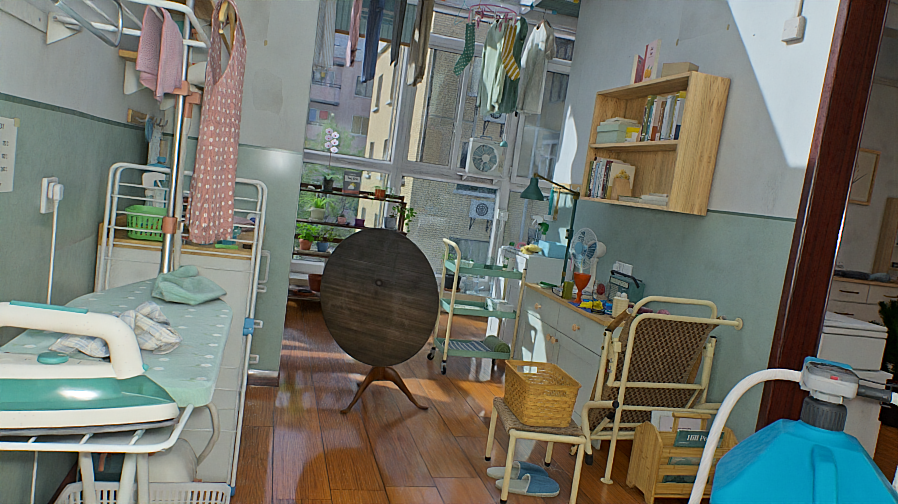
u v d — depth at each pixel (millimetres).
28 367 800
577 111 4613
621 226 3866
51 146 1593
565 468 2846
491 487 2564
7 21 1275
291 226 3283
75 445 781
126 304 1373
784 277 2614
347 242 3232
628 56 4003
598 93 3874
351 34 4560
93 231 2054
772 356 2612
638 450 2714
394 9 4604
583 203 4371
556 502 2515
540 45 5106
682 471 2613
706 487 2652
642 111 3755
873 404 2824
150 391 936
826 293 2601
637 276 3643
